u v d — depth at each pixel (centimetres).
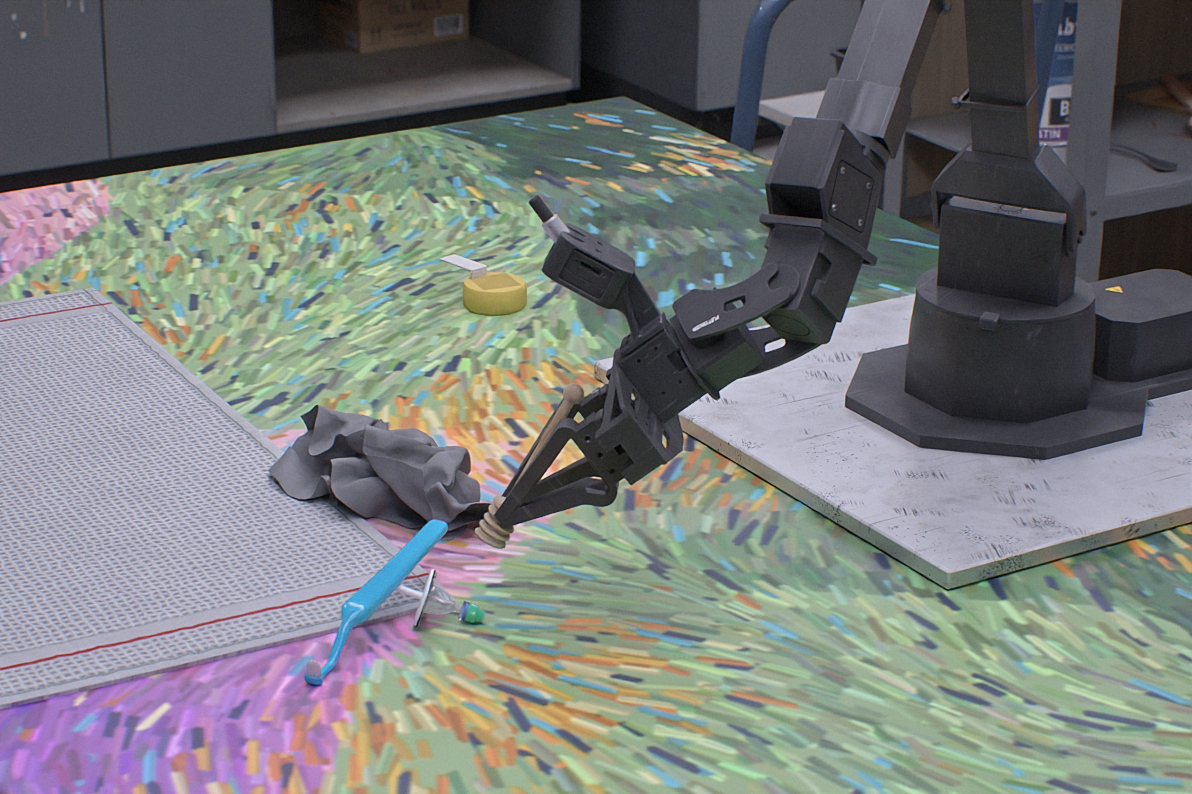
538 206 157.9
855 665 159.1
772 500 180.9
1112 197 334.4
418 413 194.4
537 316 213.1
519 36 563.7
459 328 210.5
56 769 147.1
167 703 154.0
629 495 181.4
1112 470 182.5
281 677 157.1
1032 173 184.0
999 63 180.7
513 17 564.4
